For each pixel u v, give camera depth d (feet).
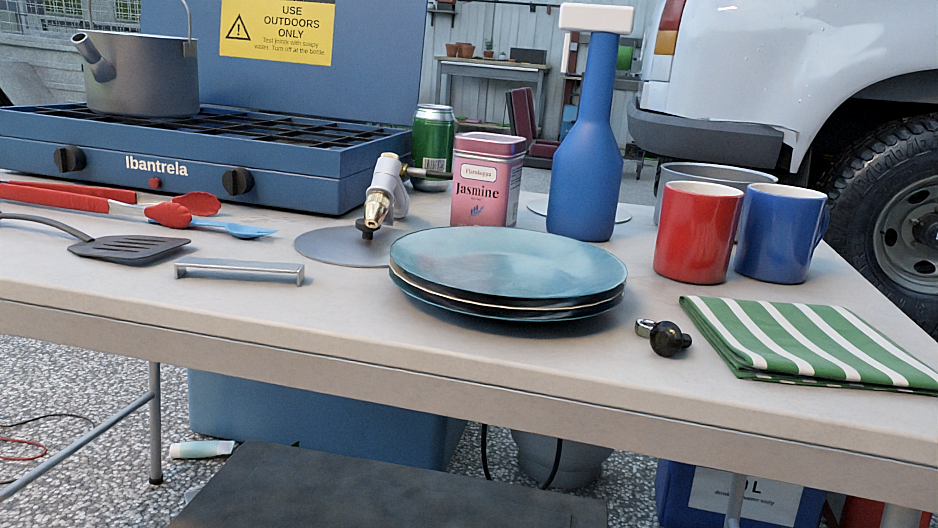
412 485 3.354
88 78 3.080
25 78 11.009
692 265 2.266
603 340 1.768
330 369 1.716
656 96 8.680
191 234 2.385
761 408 1.490
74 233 2.178
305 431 4.921
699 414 1.523
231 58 3.709
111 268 1.992
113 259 2.068
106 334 1.844
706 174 3.261
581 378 1.564
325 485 3.281
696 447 1.553
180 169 2.825
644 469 5.249
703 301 2.016
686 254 2.263
